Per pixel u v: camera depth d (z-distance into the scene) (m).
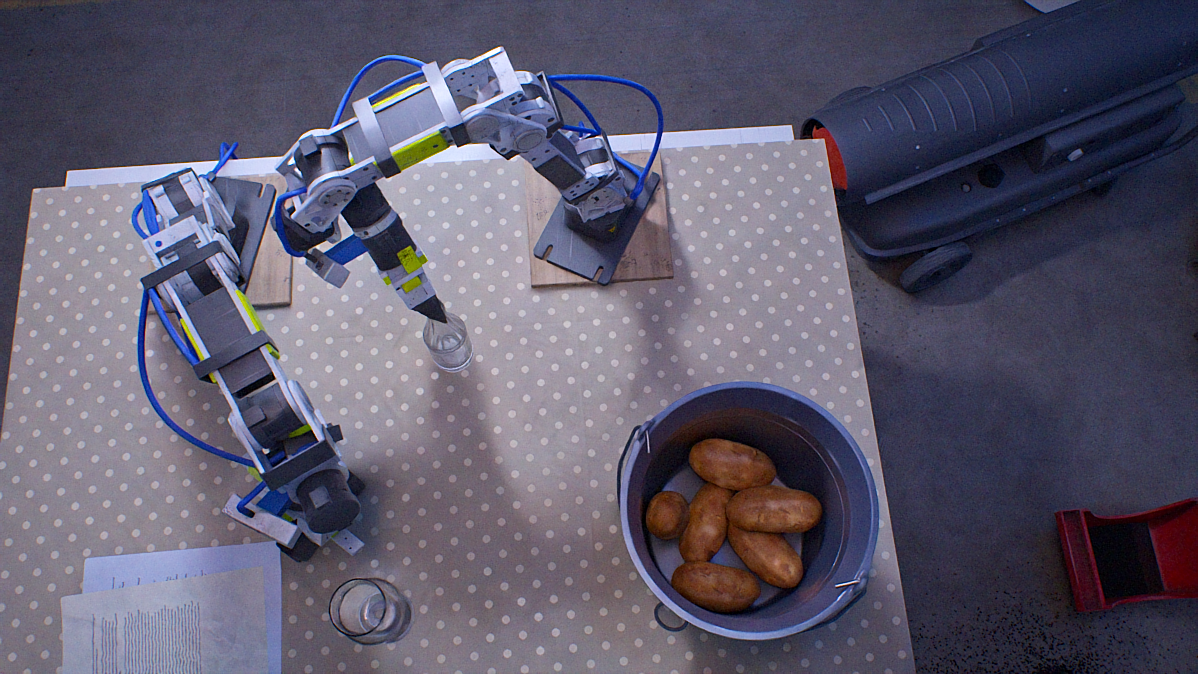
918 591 2.102
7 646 1.307
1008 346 2.291
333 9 2.572
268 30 2.547
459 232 1.522
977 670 2.049
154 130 2.443
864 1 2.610
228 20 2.556
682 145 1.583
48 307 1.469
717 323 1.479
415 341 1.461
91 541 1.356
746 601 1.296
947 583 2.108
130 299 1.476
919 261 2.197
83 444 1.401
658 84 2.512
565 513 1.381
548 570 1.354
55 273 1.488
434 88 1.086
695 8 2.593
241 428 1.042
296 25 2.554
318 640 1.318
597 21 2.573
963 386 2.257
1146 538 2.133
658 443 1.213
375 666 1.308
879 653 1.325
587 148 1.346
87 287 1.481
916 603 2.093
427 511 1.378
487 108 1.076
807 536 1.365
